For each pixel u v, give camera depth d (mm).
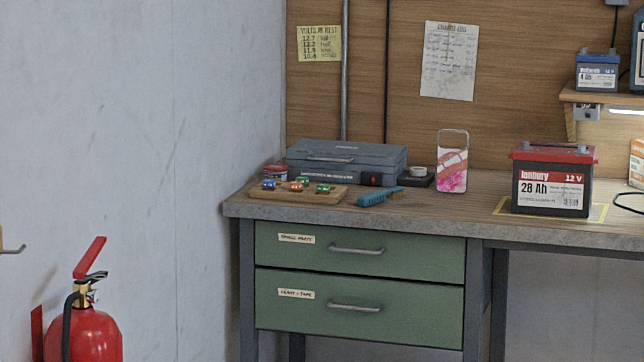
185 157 3450
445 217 3541
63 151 2804
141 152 3184
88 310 2693
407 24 3994
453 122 4023
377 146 3926
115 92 3023
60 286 2836
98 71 2933
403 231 3559
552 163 3529
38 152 2701
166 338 3418
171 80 3325
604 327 4062
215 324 3754
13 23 2568
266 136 4057
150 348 3324
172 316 3446
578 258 4037
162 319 3383
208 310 3692
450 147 4041
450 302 3611
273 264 3717
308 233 3672
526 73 3936
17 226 2641
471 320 3611
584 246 3445
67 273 2862
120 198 3090
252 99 3911
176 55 3344
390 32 4012
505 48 3936
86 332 2660
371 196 3630
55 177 2778
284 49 4129
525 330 4127
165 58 3279
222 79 3664
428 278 3612
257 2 3890
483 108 3990
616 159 3924
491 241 3561
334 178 3861
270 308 3748
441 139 4043
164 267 3371
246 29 3818
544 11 3884
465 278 3593
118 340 2701
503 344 4072
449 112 4019
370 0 4007
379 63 4041
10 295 2635
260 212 3650
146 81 3181
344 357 4299
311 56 4087
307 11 4063
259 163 4013
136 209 3181
